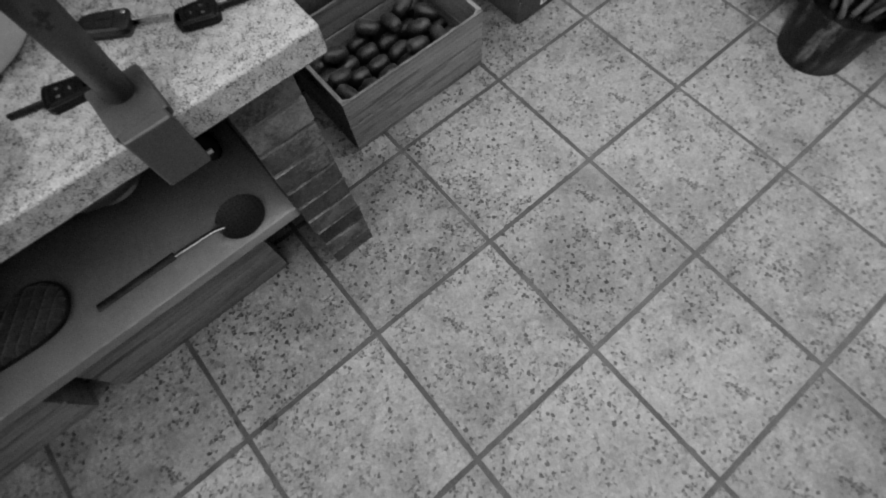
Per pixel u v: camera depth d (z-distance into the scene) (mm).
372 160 1464
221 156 1092
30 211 532
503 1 1615
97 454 1184
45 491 1157
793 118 1462
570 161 1436
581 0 1667
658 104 1501
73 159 547
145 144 544
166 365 1258
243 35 606
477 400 1197
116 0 636
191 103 571
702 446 1140
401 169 1447
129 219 1041
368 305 1296
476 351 1241
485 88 1548
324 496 1131
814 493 1096
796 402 1169
